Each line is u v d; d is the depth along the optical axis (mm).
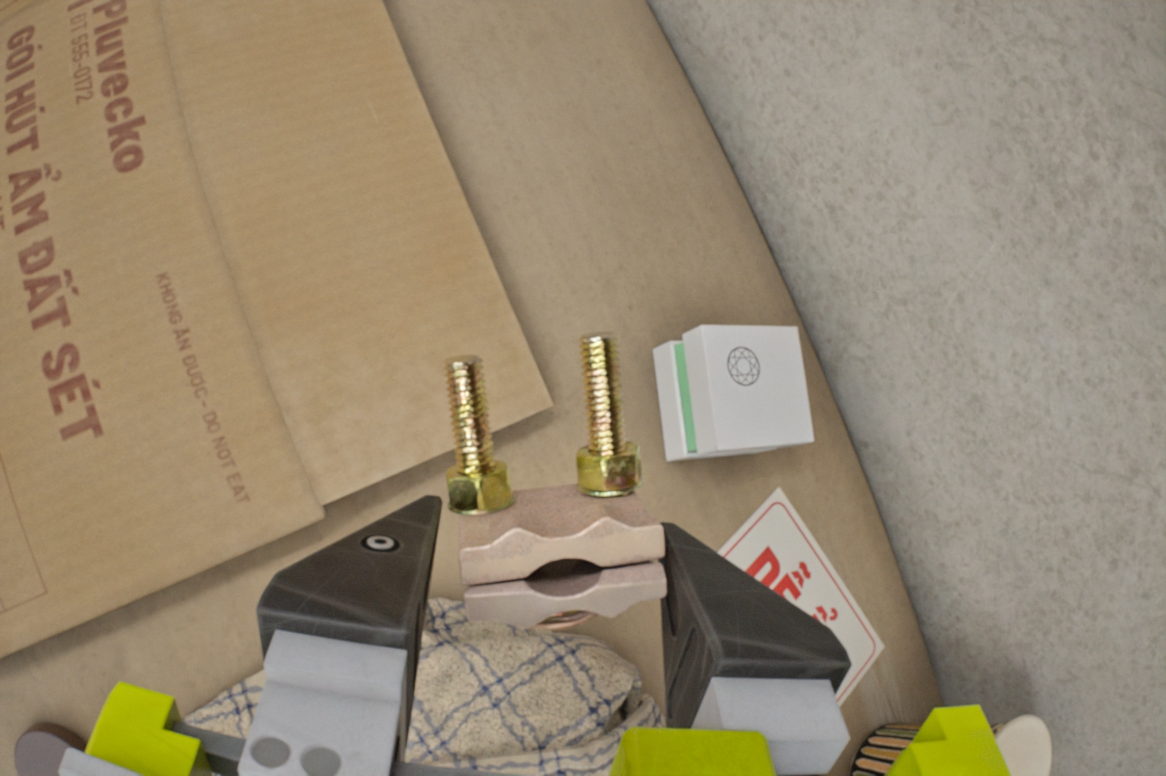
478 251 358
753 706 121
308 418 310
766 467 425
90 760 89
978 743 116
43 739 229
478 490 170
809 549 426
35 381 261
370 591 127
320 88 338
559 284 392
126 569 265
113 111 291
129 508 271
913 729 396
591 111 422
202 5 317
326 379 316
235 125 317
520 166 396
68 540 256
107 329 279
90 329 275
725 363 366
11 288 260
